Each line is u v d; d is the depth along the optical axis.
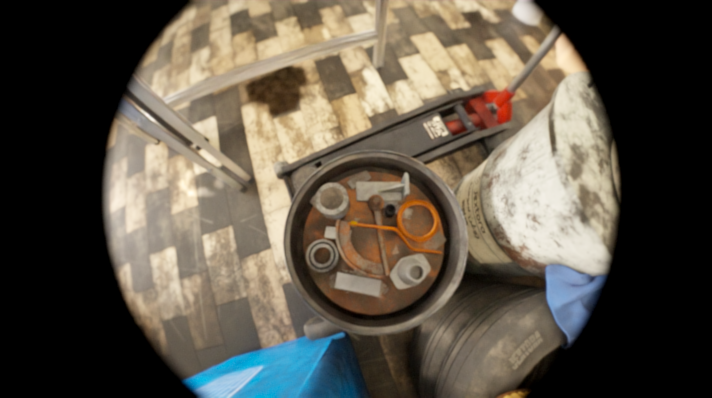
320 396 0.300
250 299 0.838
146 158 1.029
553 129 0.299
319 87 1.126
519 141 0.421
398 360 0.772
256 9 1.348
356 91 1.115
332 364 0.439
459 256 0.457
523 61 1.185
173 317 0.811
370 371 0.762
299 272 0.480
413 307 0.508
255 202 0.953
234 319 0.816
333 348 0.539
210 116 1.090
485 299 0.556
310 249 0.505
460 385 0.364
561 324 0.354
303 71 1.161
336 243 0.528
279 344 0.768
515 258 0.470
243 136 1.049
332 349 0.530
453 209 0.487
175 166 1.010
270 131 1.054
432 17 1.289
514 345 0.357
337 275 0.497
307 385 0.327
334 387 0.353
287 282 0.857
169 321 0.806
